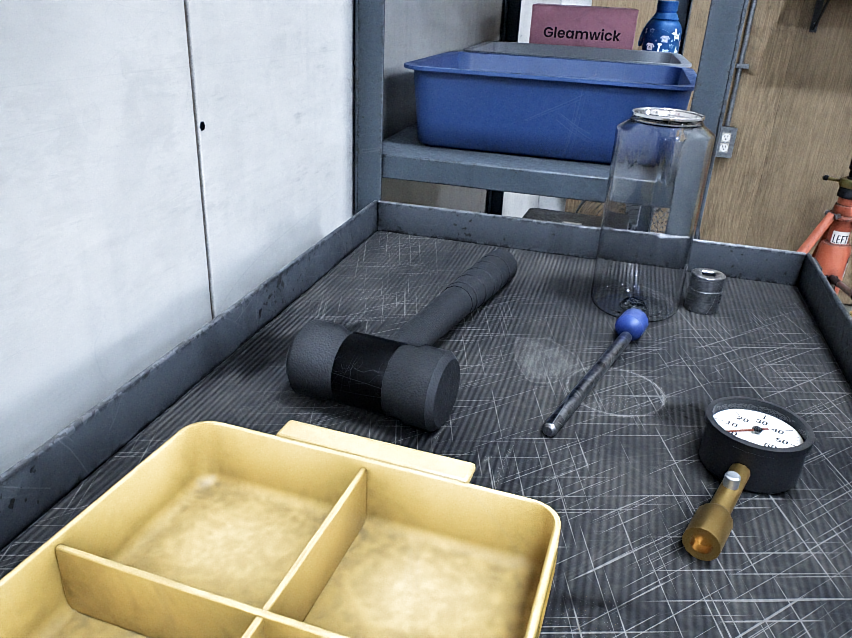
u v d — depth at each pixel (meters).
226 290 0.638
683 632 0.304
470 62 1.120
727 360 0.538
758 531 0.364
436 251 0.732
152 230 0.524
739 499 0.387
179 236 0.558
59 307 0.445
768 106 2.725
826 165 2.750
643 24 2.730
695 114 0.560
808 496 0.392
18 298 0.413
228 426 0.358
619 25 1.363
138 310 0.522
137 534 0.330
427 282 0.653
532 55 1.129
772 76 2.682
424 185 1.239
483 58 1.113
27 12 0.388
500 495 0.320
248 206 0.653
